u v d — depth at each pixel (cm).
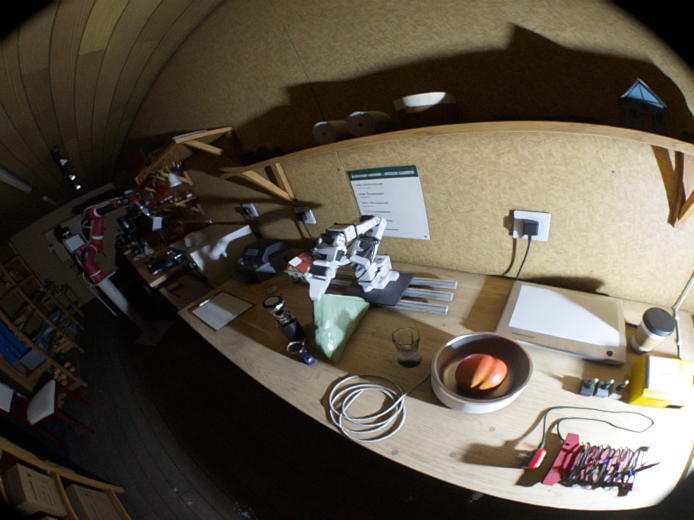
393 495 65.4
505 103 33.1
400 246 78.7
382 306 65.2
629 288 37.0
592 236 39.0
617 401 21.0
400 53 35.4
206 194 136.5
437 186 57.2
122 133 151.3
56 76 30.9
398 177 61.8
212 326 73.8
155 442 105.6
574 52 14.3
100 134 126.1
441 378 40.1
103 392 152.1
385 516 54.8
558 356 35.8
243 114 75.1
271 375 51.9
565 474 14.3
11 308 161.3
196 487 75.5
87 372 181.1
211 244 108.2
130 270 439.5
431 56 32.8
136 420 123.3
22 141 57.6
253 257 92.9
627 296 38.1
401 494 65.0
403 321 58.2
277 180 87.9
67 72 33.5
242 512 61.6
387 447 31.3
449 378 39.9
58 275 325.5
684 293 23.7
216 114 82.4
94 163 193.1
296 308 73.4
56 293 287.6
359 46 37.8
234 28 44.0
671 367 15.4
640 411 16.0
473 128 29.0
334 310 54.3
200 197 144.7
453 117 34.0
